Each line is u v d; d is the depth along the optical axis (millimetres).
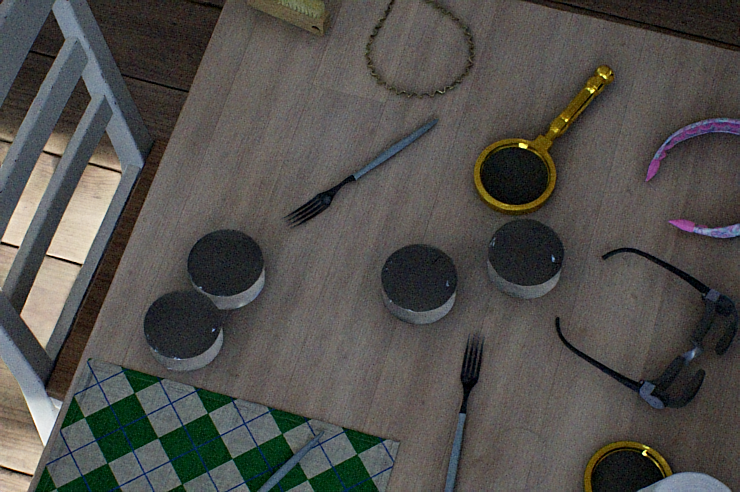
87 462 1707
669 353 1758
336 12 1957
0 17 1817
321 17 1921
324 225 1830
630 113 1892
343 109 1897
